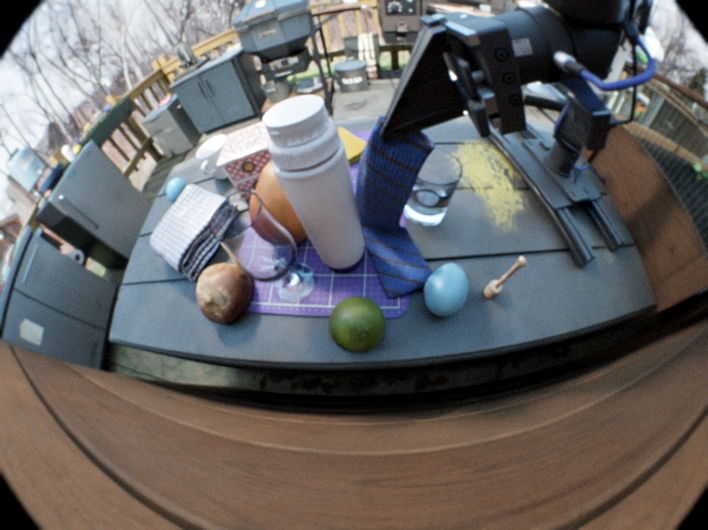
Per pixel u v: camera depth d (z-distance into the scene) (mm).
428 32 100
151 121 1473
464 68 96
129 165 1548
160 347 351
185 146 1843
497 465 101
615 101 900
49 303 548
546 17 62
